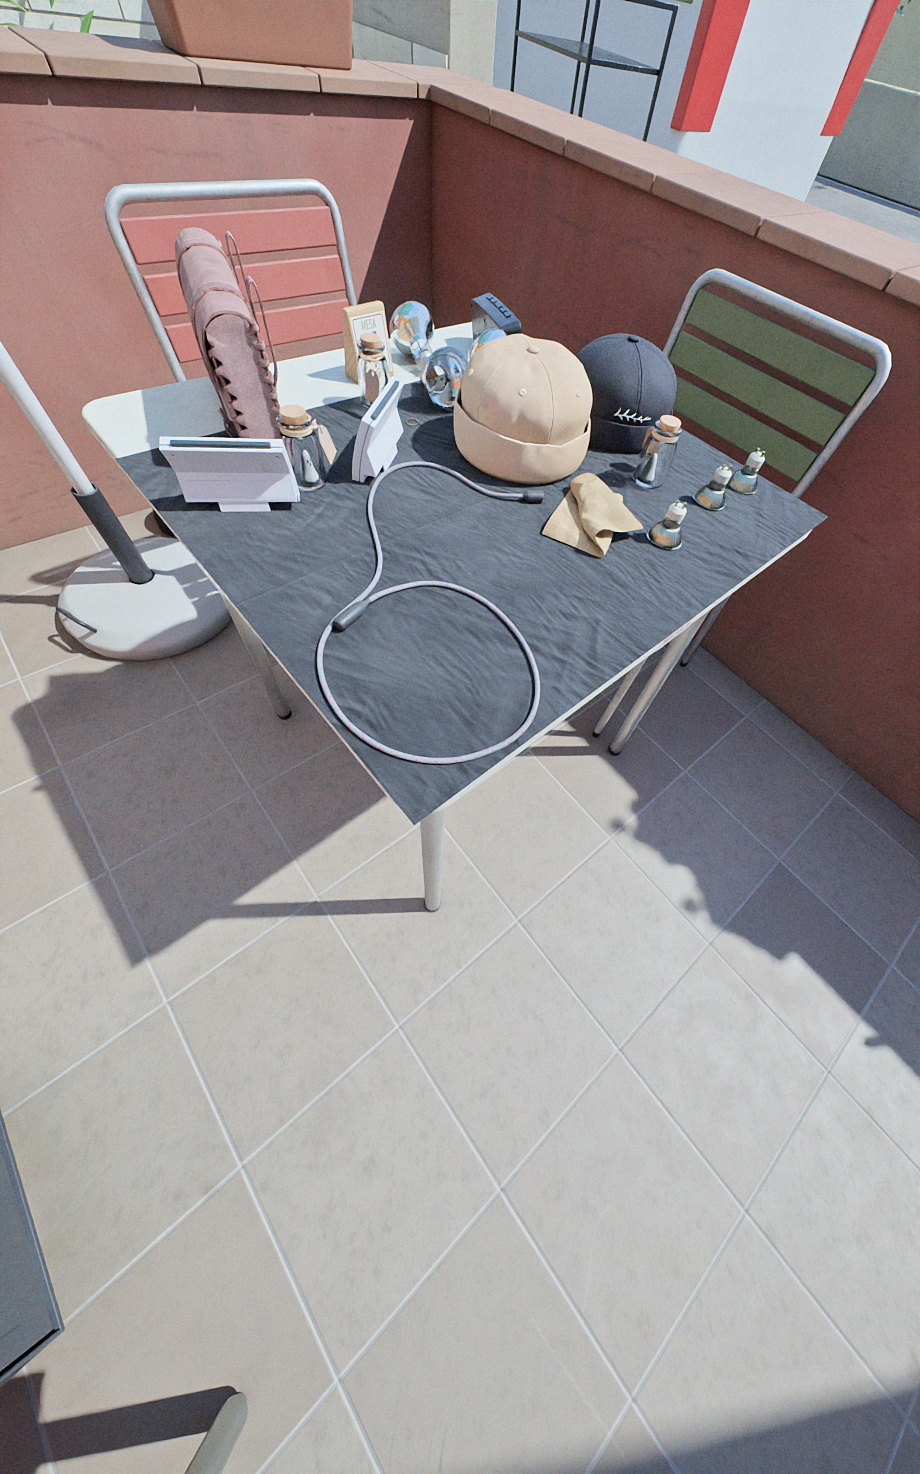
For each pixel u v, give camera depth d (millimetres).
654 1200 863
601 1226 837
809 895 1202
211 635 1381
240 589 509
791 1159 918
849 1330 806
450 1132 878
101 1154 809
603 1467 701
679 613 573
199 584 1379
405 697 462
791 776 1386
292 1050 914
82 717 1217
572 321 1394
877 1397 770
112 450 608
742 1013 1042
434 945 1039
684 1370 761
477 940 1055
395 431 663
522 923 1085
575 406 614
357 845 1132
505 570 576
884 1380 781
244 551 539
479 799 1231
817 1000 1075
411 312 772
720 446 1255
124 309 1284
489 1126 890
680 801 1299
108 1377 690
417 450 688
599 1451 709
